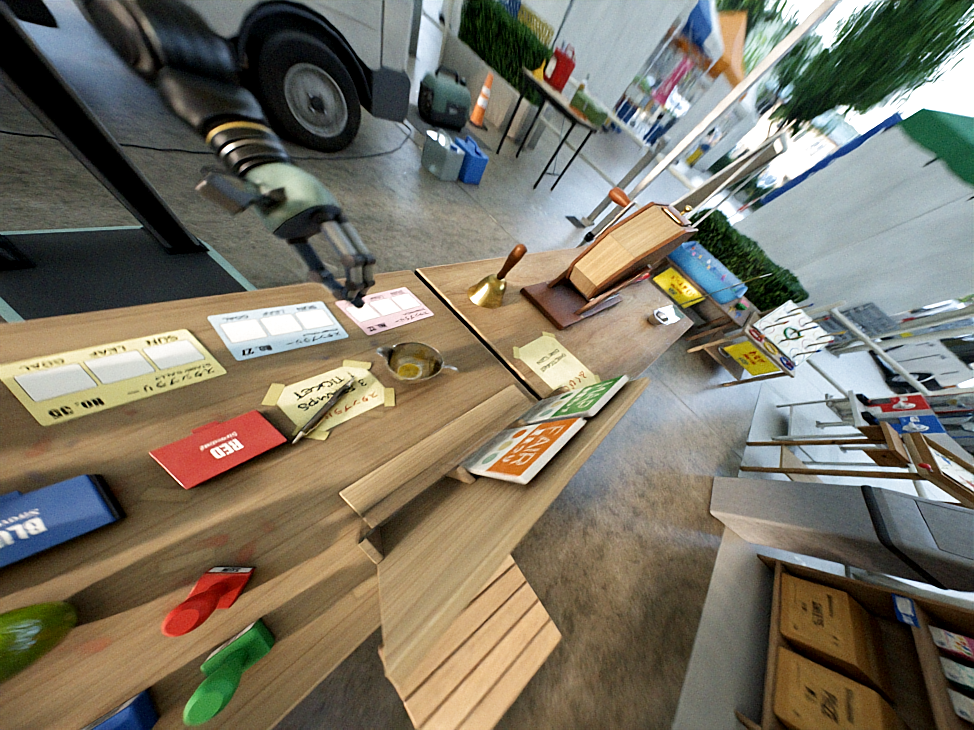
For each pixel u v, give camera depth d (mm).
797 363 2072
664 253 534
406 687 426
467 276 593
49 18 884
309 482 300
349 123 1556
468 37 2946
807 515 1192
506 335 552
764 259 2442
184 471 252
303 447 313
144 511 240
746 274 2556
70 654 194
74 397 256
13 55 391
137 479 248
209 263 778
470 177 2183
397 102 1584
